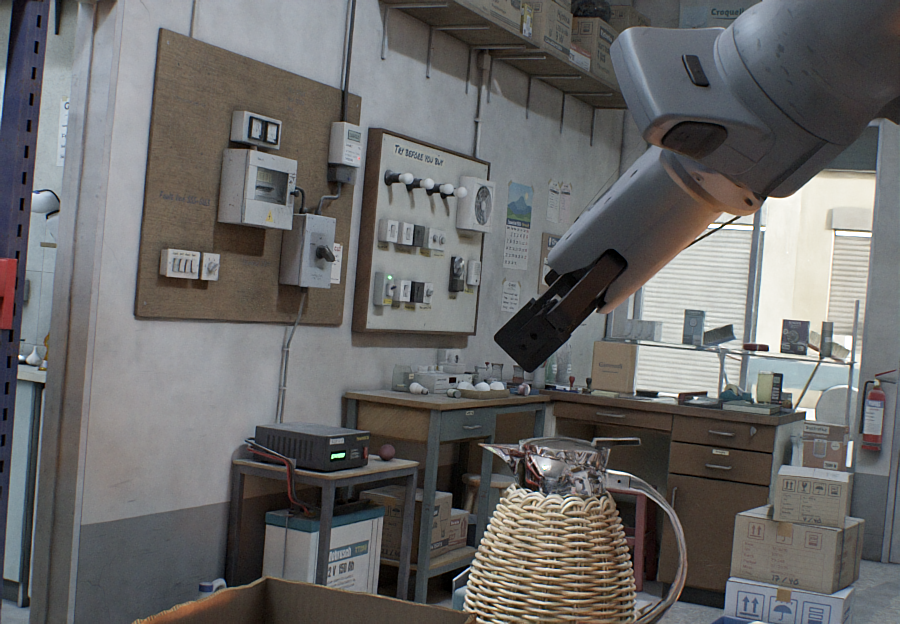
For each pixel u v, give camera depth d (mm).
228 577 4409
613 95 6787
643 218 682
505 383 5607
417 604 1024
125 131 3795
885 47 589
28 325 5267
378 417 4982
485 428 5227
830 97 617
